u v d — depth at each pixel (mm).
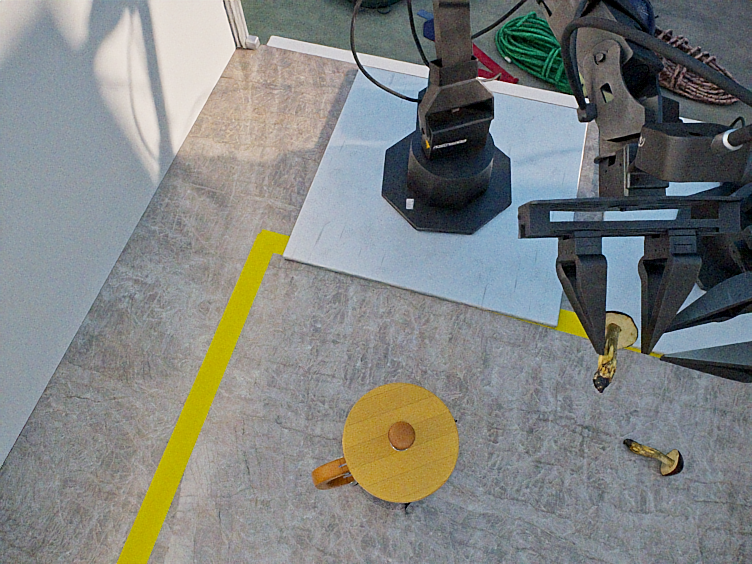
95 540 652
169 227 846
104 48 683
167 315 781
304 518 662
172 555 645
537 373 740
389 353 753
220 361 750
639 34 265
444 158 787
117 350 758
